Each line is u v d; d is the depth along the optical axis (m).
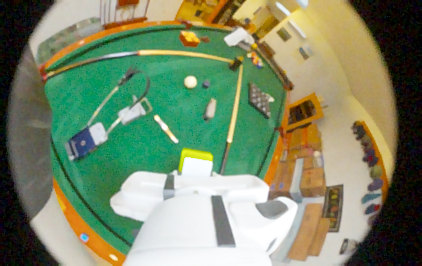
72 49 0.237
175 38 0.638
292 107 2.546
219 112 0.592
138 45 0.482
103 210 0.231
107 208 0.242
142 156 0.363
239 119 0.652
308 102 1.995
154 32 0.570
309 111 2.192
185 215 0.052
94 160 0.273
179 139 0.448
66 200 0.144
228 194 0.107
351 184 0.521
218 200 0.067
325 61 1.381
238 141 0.595
